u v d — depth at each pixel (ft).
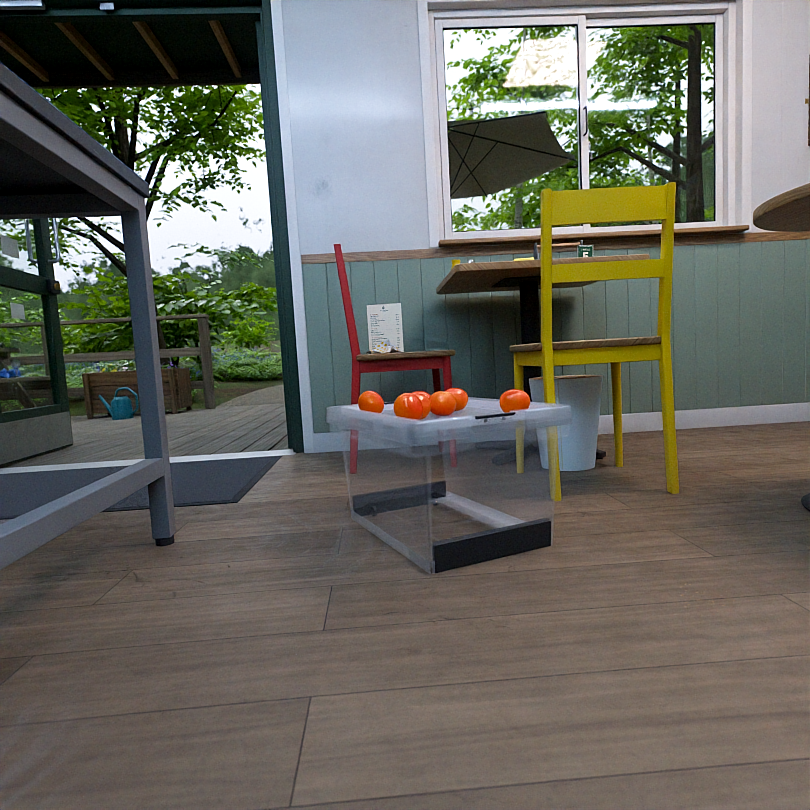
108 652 2.901
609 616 2.976
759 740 2.011
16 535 2.629
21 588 3.860
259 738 2.164
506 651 2.684
